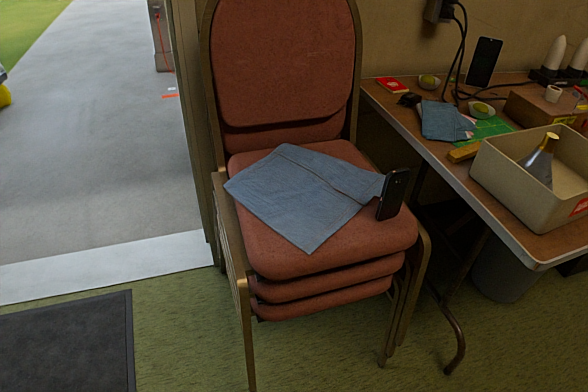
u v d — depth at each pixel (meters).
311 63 0.859
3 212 1.594
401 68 1.119
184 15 0.809
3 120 2.263
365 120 1.214
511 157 0.760
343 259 0.686
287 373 1.136
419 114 0.898
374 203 0.783
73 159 1.948
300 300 0.815
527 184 0.596
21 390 0.997
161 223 1.613
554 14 1.155
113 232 1.551
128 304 1.283
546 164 0.624
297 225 0.711
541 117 0.850
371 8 0.955
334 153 0.920
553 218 0.572
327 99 0.918
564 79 1.171
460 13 1.047
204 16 0.741
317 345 1.217
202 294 1.344
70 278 1.343
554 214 0.564
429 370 1.161
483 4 1.048
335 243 0.689
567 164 0.769
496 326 1.296
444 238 1.060
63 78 2.814
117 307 1.266
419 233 0.791
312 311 0.823
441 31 1.071
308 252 0.665
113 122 2.277
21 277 1.322
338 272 0.762
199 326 1.243
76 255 1.432
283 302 0.748
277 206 0.753
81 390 1.027
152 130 2.218
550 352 1.213
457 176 0.723
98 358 1.113
